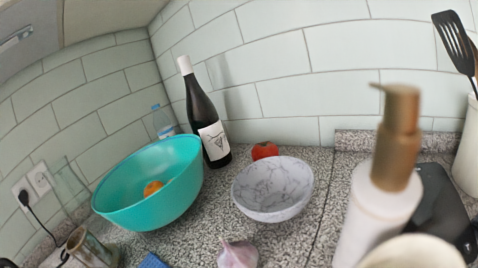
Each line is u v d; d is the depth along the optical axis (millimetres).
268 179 304
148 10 380
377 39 210
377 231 73
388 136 63
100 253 161
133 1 285
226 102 489
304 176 260
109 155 438
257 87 411
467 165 90
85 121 360
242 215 272
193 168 255
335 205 229
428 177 156
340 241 121
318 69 310
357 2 191
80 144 346
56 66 237
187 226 272
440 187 126
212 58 433
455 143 155
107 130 431
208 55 435
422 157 217
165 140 418
